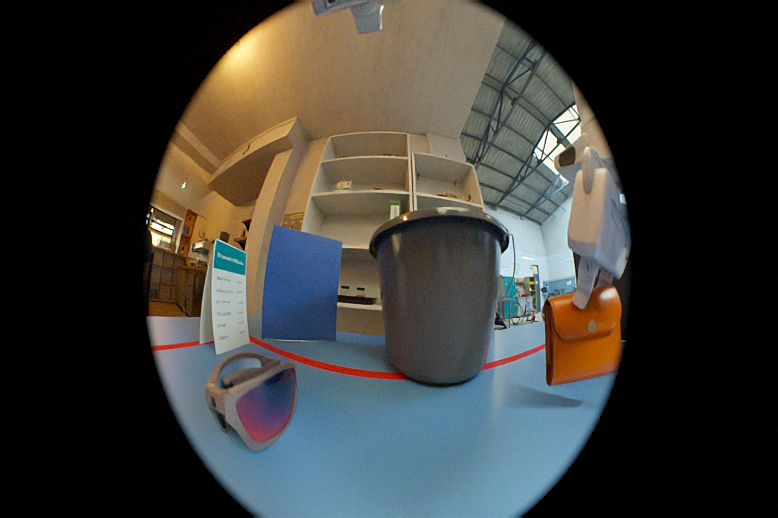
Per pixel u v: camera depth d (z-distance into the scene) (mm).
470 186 1004
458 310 176
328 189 1152
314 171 1253
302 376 181
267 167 1249
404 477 56
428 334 189
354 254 938
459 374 175
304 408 116
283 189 1122
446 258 181
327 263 403
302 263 355
